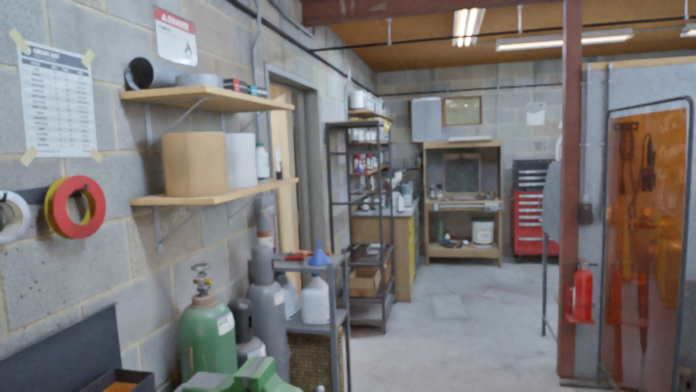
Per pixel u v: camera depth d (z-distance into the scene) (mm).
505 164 5829
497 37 4232
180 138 1290
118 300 1289
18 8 989
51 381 1044
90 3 1196
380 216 3519
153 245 1448
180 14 1610
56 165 1086
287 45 2705
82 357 1136
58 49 1094
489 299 4341
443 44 4454
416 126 5854
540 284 4719
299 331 2114
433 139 5824
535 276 5001
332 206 3613
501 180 5268
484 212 5974
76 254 1144
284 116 3433
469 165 5732
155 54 1468
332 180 3733
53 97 1079
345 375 3013
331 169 3721
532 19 3631
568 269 2759
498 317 3889
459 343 3420
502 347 3322
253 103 1607
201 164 1312
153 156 1453
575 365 2818
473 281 4919
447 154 5788
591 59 5432
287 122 3373
